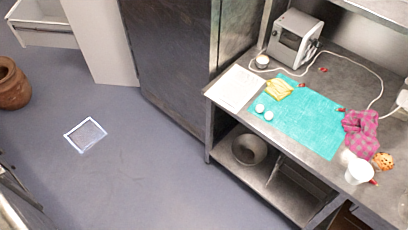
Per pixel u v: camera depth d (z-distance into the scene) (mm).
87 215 2123
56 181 2265
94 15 2187
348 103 1599
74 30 2321
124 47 2418
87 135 2505
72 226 2079
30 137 2481
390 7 1256
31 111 2632
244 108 1569
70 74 2890
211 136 2023
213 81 1673
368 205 1282
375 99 1609
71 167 2333
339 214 1867
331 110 1567
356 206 1379
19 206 1454
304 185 1797
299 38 1732
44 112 2628
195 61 1670
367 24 1661
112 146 2445
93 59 2566
